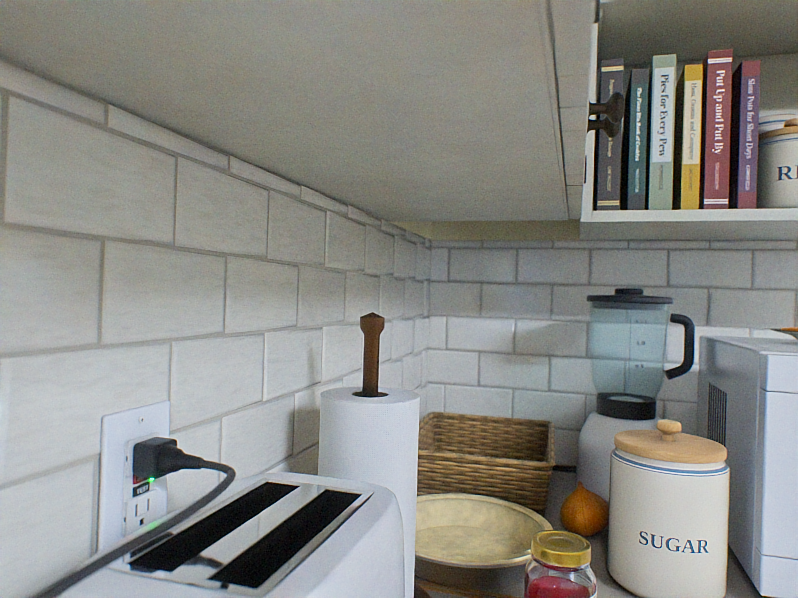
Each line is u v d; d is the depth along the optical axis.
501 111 0.412
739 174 0.921
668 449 0.701
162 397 0.481
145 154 0.455
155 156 0.466
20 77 0.352
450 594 0.702
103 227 0.417
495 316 1.313
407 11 0.271
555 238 1.282
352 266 0.880
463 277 1.334
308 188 0.734
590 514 0.868
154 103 0.417
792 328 0.884
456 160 0.563
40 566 0.375
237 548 0.373
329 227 0.794
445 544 0.830
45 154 0.370
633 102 0.967
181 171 0.496
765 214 0.893
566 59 0.324
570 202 0.795
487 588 0.719
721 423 0.896
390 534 0.442
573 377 1.263
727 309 1.179
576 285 1.265
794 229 0.985
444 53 0.317
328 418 0.622
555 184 0.665
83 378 0.403
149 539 0.317
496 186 0.687
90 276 0.407
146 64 0.345
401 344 1.140
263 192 0.626
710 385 0.975
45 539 0.378
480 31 0.289
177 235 0.495
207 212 0.533
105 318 0.422
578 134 0.471
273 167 0.619
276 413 0.667
